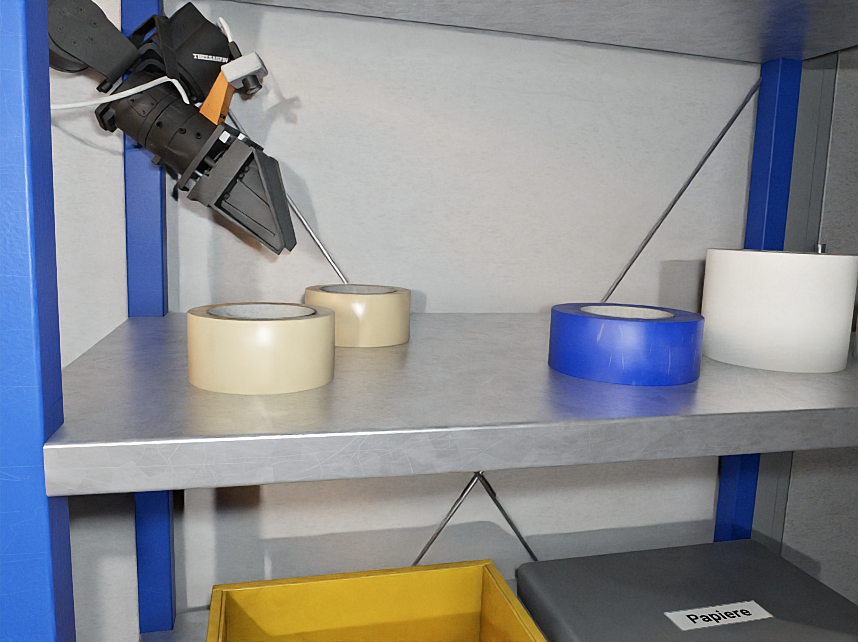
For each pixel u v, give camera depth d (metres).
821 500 1.157
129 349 0.581
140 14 0.723
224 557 0.906
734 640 0.688
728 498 1.040
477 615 0.742
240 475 0.365
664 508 1.077
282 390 0.452
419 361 0.575
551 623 0.735
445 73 0.884
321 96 0.849
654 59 0.956
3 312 0.323
